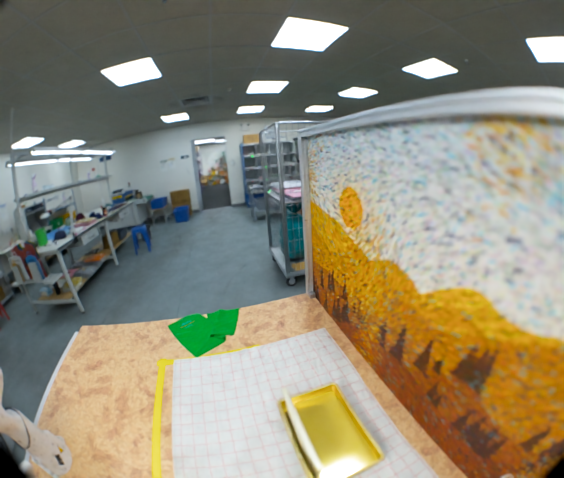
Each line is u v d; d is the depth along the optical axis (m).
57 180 3.763
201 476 0.285
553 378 0.098
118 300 2.150
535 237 0.179
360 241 0.647
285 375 0.653
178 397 0.539
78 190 4.840
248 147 6.321
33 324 1.342
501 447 0.125
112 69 1.460
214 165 13.646
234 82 2.870
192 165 5.981
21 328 1.182
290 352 0.756
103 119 2.942
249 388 0.602
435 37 1.320
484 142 0.242
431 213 0.382
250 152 6.378
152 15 0.926
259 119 6.195
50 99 1.327
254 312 1.004
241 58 2.070
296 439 0.407
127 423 0.389
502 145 0.212
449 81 2.399
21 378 0.622
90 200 5.168
